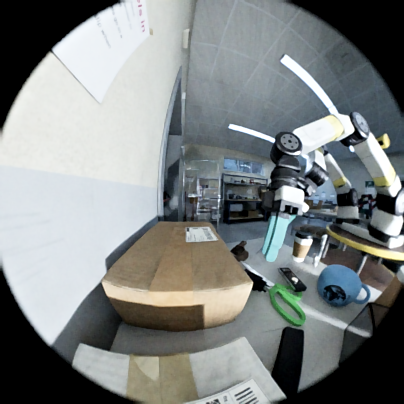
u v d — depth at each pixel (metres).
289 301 0.111
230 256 0.158
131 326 0.069
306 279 0.155
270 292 0.150
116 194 0.159
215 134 2.902
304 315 0.068
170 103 0.430
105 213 0.126
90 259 0.078
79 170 0.070
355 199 0.241
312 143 0.149
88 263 0.072
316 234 1.538
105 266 0.104
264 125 2.104
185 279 0.104
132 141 0.194
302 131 0.157
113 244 0.138
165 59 0.180
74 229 0.063
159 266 0.120
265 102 1.347
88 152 0.079
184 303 0.085
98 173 0.106
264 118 1.836
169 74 0.287
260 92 1.141
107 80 0.054
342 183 0.293
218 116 2.032
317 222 2.943
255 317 0.104
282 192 0.152
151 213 0.382
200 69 0.836
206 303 0.089
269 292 0.153
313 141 0.146
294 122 1.628
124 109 0.127
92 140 0.081
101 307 0.060
